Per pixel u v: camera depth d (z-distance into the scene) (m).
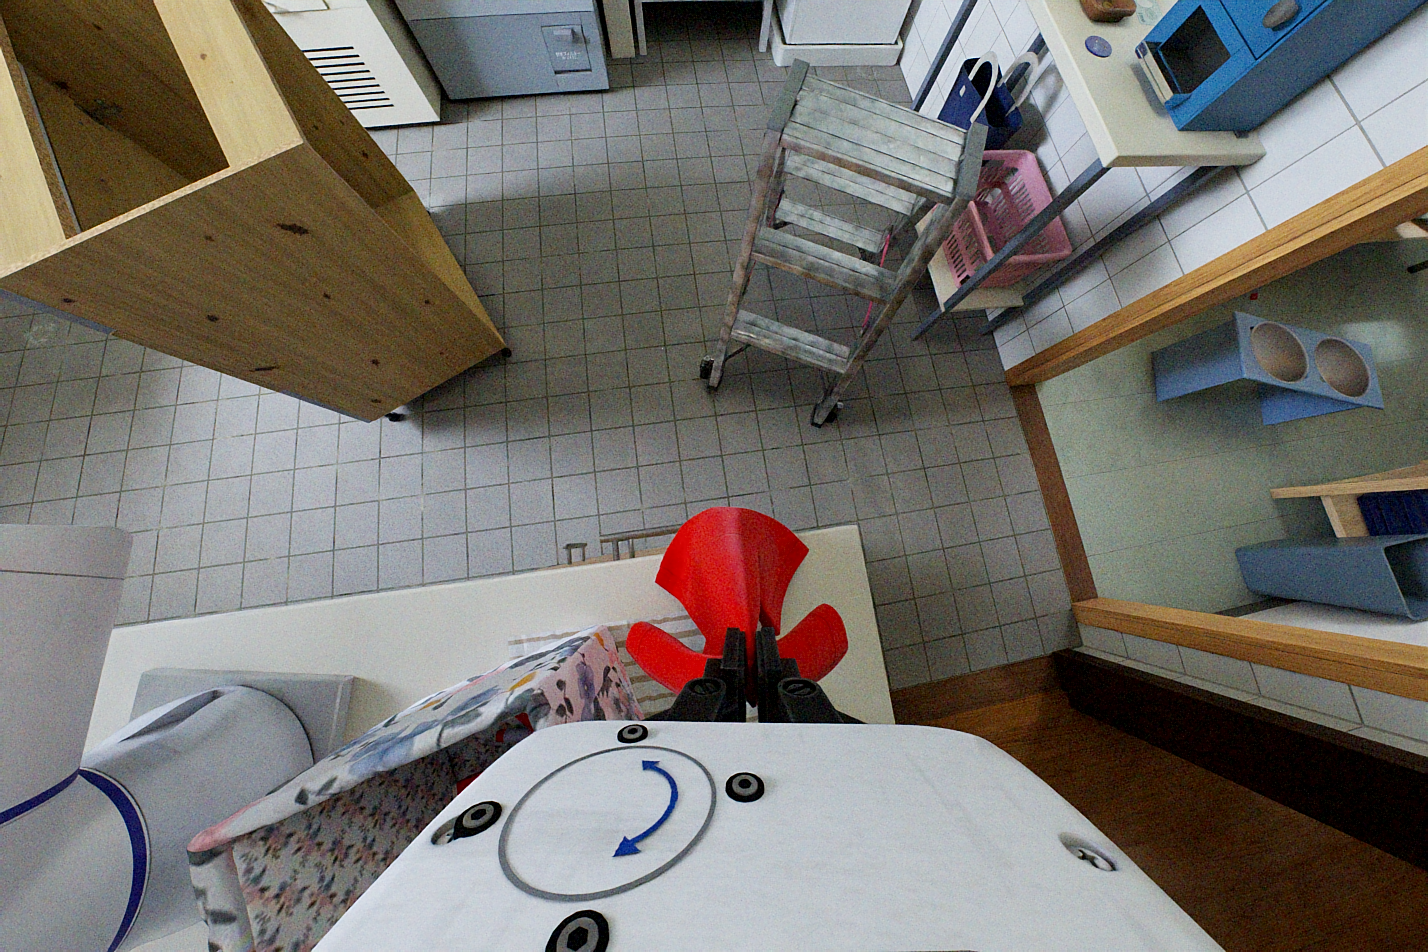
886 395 1.436
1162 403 1.514
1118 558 1.365
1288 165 0.716
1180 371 1.442
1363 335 1.673
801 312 1.482
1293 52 0.598
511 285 1.428
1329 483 1.347
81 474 1.190
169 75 0.857
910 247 1.582
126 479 1.196
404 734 0.241
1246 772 0.813
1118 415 1.488
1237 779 0.830
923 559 1.318
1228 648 0.899
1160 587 1.353
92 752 0.278
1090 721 1.241
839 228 1.227
